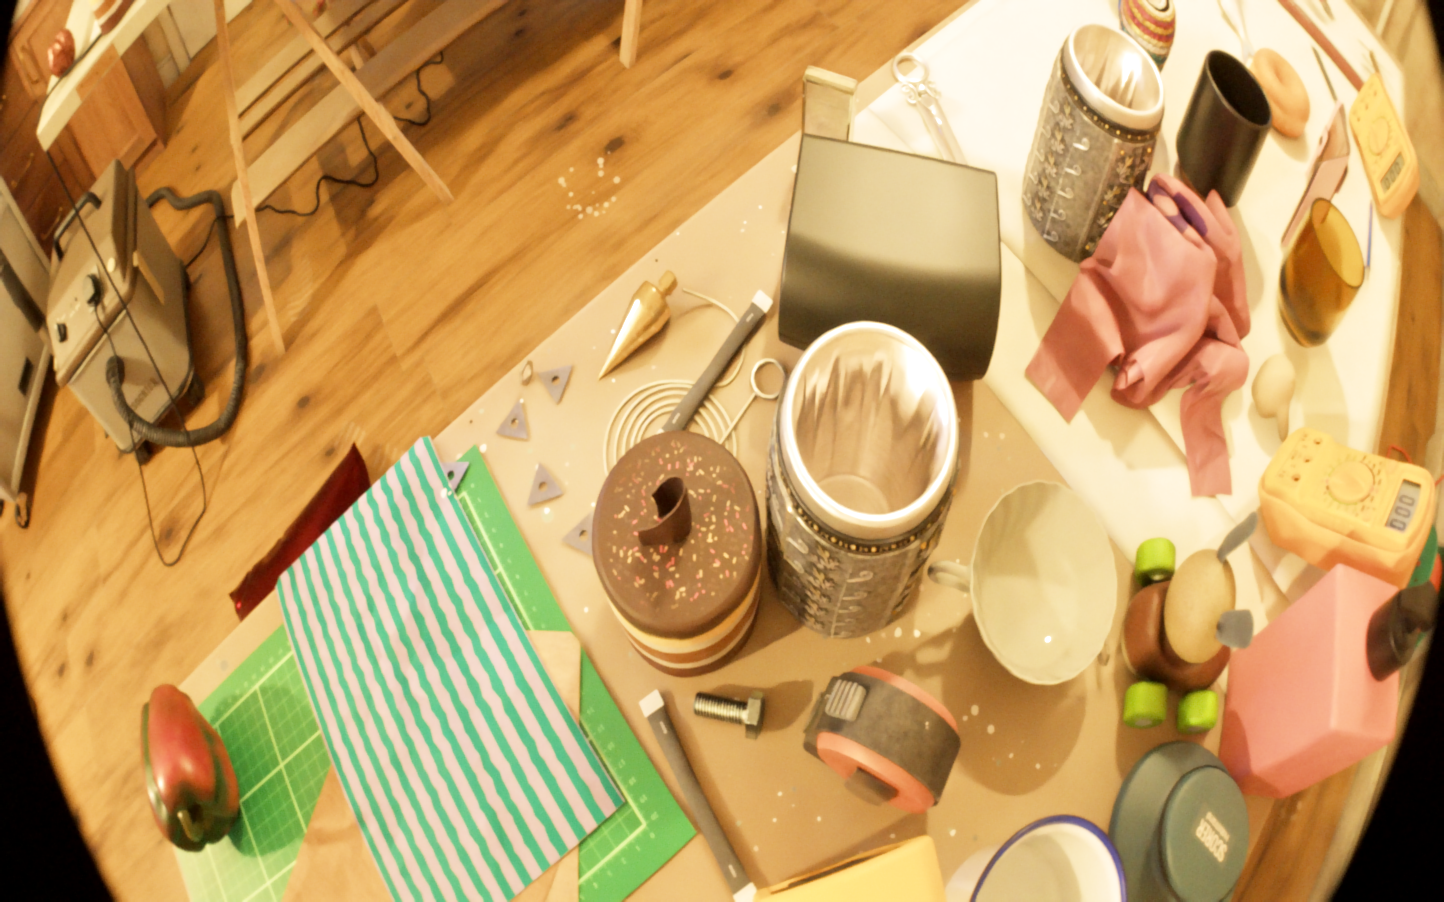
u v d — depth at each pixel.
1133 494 0.405
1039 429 0.433
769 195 0.531
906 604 0.389
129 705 0.984
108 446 1.292
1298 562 0.362
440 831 0.328
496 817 0.334
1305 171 0.539
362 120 1.743
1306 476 0.338
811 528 0.305
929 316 0.399
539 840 0.328
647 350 0.474
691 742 0.360
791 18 1.810
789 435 0.309
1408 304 1.306
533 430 0.450
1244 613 0.262
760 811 0.340
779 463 0.319
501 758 0.350
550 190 1.566
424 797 0.336
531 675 0.372
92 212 1.064
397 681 0.368
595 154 1.609
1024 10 0.635
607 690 0.374
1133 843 0.278
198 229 1.620
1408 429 1.124
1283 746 0.243
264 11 2.133
